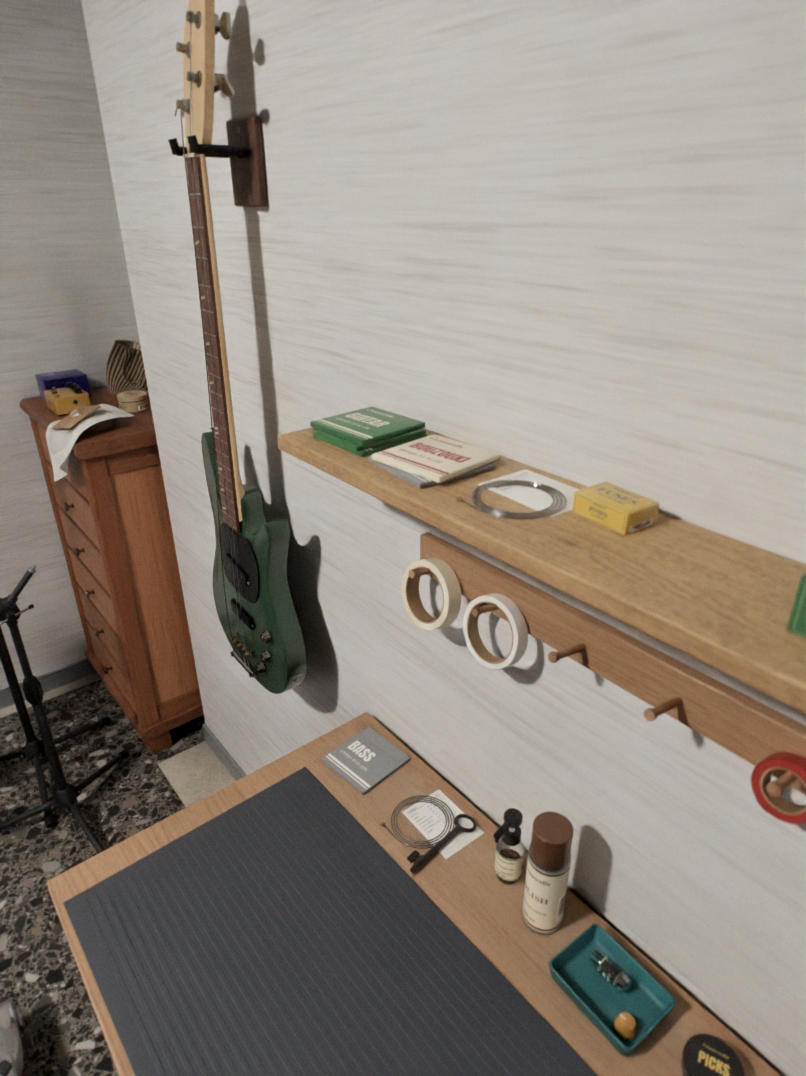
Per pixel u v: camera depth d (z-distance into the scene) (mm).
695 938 797
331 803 1062
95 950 854
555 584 573
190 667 2152
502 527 637
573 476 744
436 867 963
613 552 592
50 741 1819
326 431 851
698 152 550
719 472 613
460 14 689
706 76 530
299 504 1266
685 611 507
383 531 1070
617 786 826
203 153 981
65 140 1953
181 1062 743
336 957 845
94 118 1980
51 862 1834
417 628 1073
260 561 1210
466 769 1078
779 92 495
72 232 2042
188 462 1659
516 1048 754
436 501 693
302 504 1257
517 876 928
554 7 610
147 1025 777
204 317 1115
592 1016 769
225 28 918
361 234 907
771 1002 736
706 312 581
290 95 941
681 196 570
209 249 1047
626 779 811
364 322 956
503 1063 741
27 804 2010
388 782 1104
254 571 1234
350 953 849
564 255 674
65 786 1895
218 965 836
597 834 879
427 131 767
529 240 701
